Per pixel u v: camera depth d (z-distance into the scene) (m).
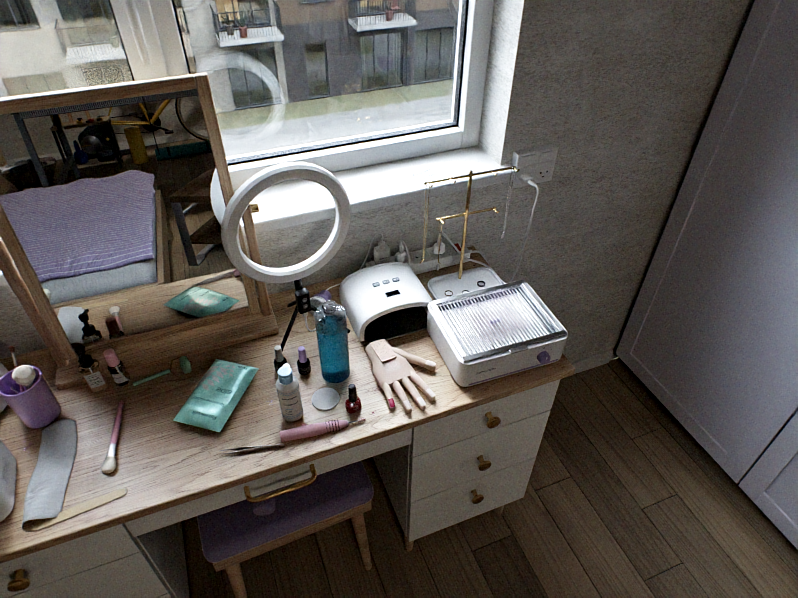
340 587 1.571
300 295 1.160
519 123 1.327
